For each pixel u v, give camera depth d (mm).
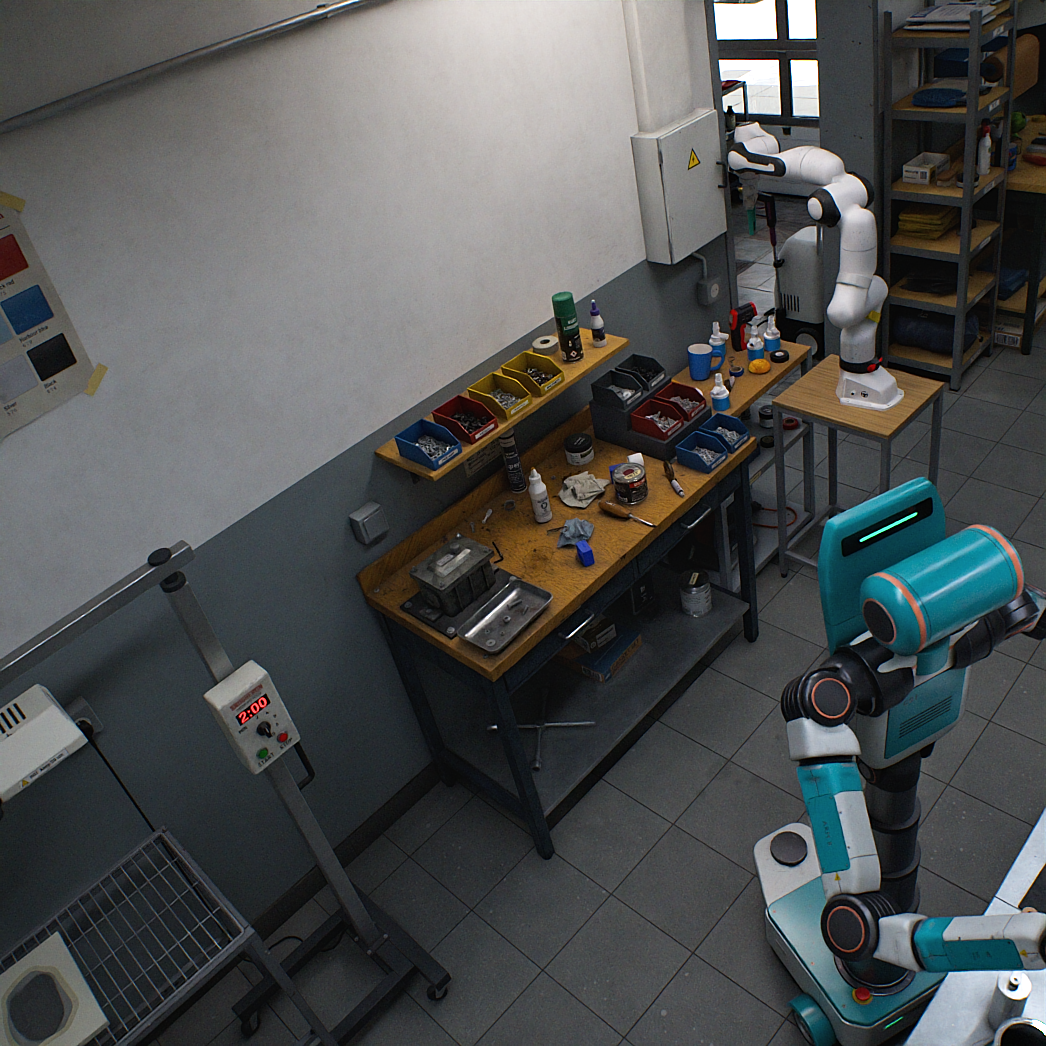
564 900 2744
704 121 2949
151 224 1940
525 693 3170
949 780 2800
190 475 2189
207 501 2243
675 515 2710
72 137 1771
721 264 3457
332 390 2405
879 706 1499
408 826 3067
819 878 2406
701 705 3235
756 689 3242
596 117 2770
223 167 2013
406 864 2950
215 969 1924
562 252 2846
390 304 2451
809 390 3212
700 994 2441
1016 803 2689
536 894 2778
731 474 2927
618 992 2490
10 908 2172
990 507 3743
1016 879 1612
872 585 1392
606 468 2933
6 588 1951
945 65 4143
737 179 6813
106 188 1849
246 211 2084
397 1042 2490
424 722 2957
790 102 6449
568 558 2617
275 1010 2627
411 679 2854
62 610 2058
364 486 2577
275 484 2368
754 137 3073
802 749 1468
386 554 2680
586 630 3197
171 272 2004
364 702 2831
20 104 1684
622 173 2926
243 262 2118
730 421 2927
